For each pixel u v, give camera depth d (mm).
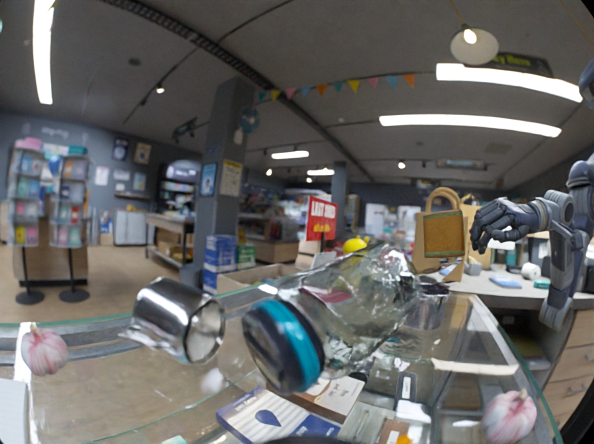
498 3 482
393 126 3515
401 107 2806
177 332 159
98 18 890
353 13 1293
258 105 3385
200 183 2733
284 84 2699
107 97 2548
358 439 361
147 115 3567
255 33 1687
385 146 4591
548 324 215
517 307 371
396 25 1304
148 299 178
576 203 199
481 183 5658
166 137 5003
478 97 1877
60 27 662
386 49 1684
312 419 286
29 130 2025
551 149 1918
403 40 1475
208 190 2602
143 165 5016
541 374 259
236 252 2514
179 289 196
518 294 390
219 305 210
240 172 2791
